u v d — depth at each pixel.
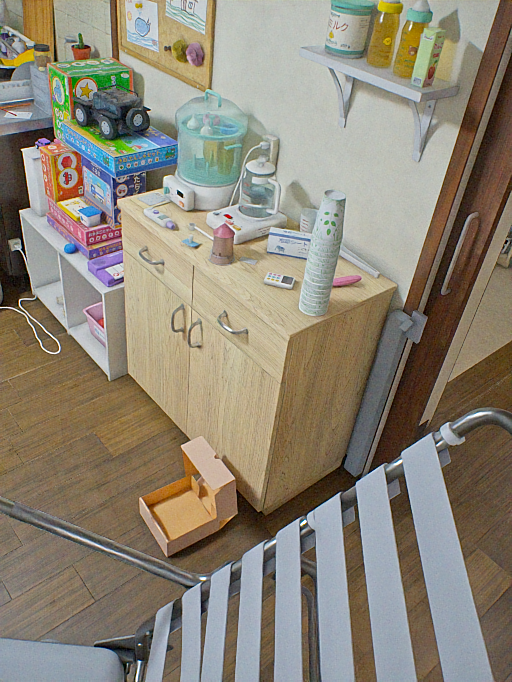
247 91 1.998
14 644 1.151
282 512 2.118
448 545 0.651
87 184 2.418
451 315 1.731
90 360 2.633
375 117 1.641
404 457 0.781
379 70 1.456
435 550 0.661
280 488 2.053
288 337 1.551
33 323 2.791
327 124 1.782
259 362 1.713
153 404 2.464
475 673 0.550
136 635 1.126
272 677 1.687
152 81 2.405
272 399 1.728
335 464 2.265
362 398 2.093
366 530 0.766
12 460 2.179
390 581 0.690
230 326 1.766
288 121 1.901
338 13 1.466
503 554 2.070
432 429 2.507
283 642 0.778
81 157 2.374
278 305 1.638
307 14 1.696
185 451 1.964
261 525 2.069
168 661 1.693
